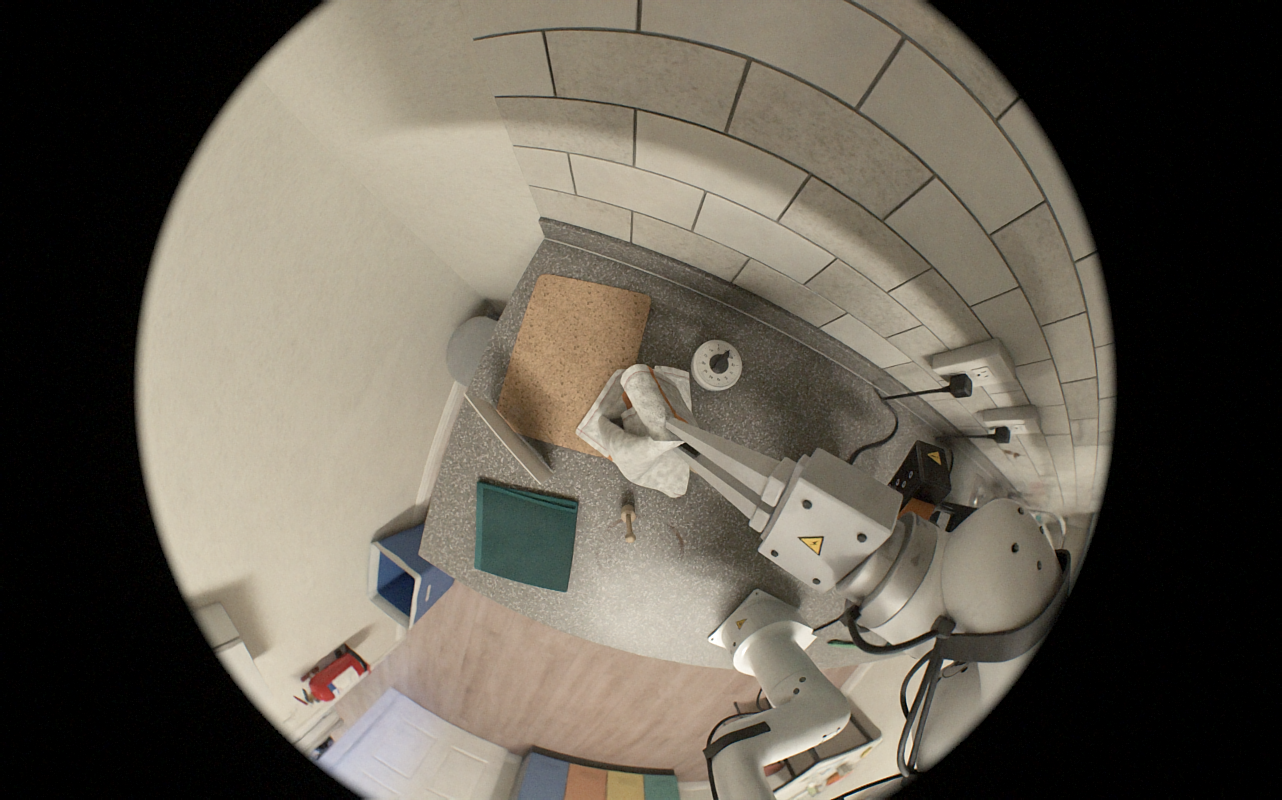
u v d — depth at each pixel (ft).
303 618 1.272
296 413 1.478
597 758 3.363
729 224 0.925
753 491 0.643
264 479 1.122
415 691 3.526
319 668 1.176
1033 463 0.674
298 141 0.585
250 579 0.697
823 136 0.428
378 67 0.370
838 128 0.383
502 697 3.671
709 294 1.447
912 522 0.351
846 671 3.642
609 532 1.340
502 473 1.369
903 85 0.174
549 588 1.267
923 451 0.480
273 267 0.911
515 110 0.658
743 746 0.409
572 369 1.415
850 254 0.743
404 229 2.039
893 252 0.613
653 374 0.953
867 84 0.232
